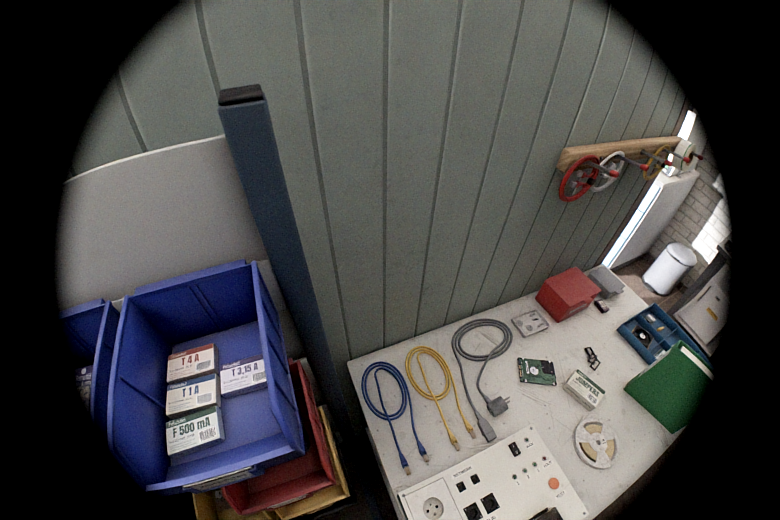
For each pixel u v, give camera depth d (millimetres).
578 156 552
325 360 534
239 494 396
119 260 275
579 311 913
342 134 383
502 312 914
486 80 406
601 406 706
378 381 754
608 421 678
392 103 381
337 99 350
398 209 509
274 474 457
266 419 304
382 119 391
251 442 287
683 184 1698
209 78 281
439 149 459
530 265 848
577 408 705
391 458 630
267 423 301
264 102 227
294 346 498
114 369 230
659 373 629
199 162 250
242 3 247
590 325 883
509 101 445
